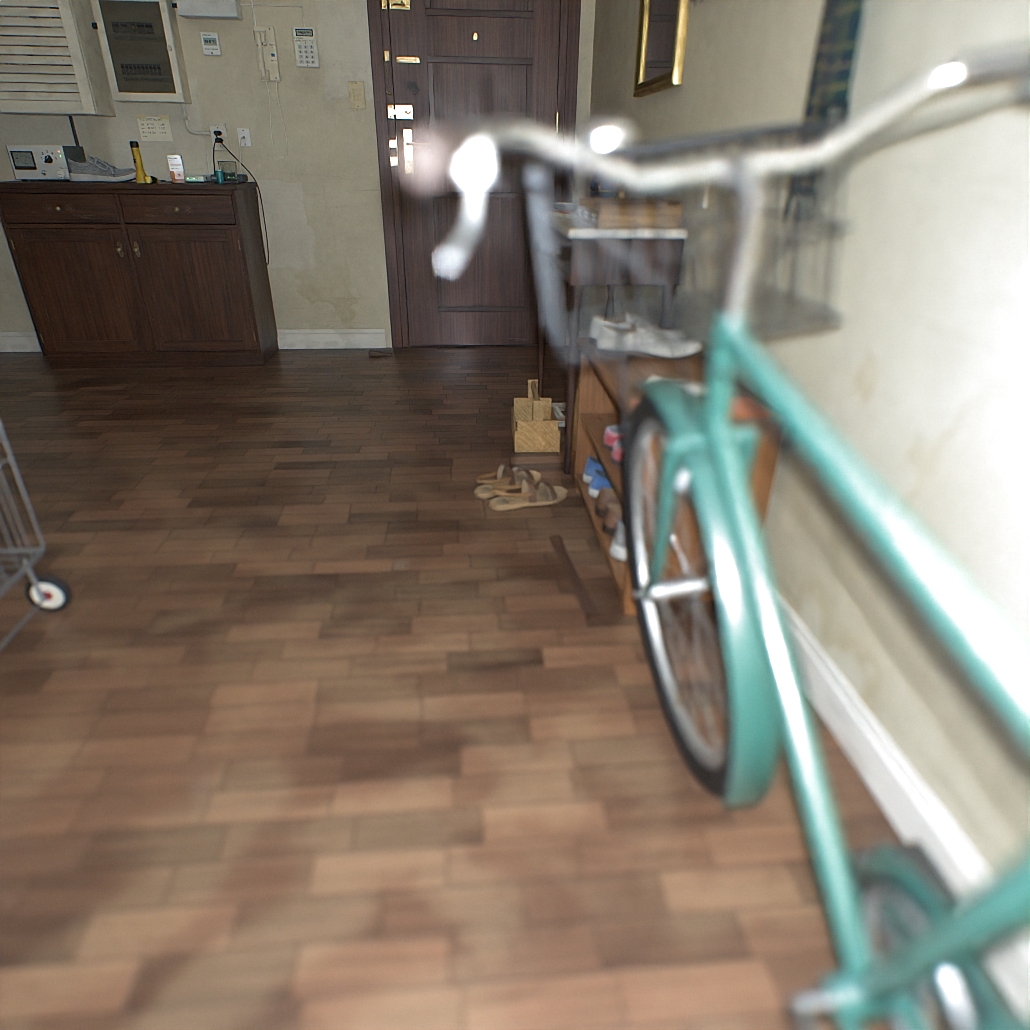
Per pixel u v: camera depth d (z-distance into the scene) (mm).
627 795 1194
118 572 1810
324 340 3907
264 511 2129
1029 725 361
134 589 1741
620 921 996
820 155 661
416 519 2093
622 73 2824
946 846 1019
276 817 1146
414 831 1125
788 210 1468
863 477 511
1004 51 596
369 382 3354
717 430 808
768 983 923
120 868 1061
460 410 2998
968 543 976
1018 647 384
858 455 1238
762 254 1598
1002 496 912
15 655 1507
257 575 1805
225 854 1085
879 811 1170
